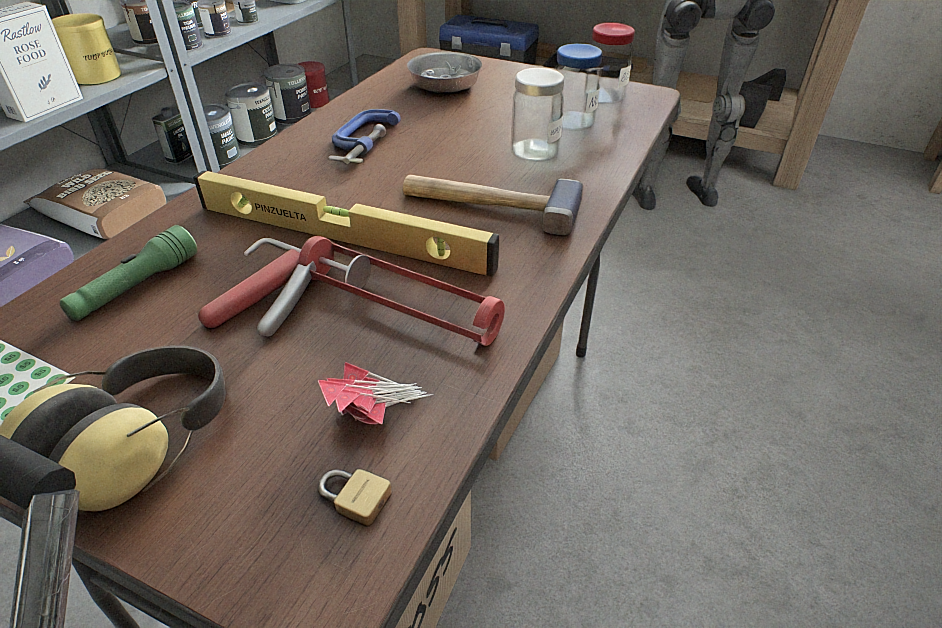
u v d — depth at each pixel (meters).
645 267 2.062
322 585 0.500
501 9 3.096
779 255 2.119
